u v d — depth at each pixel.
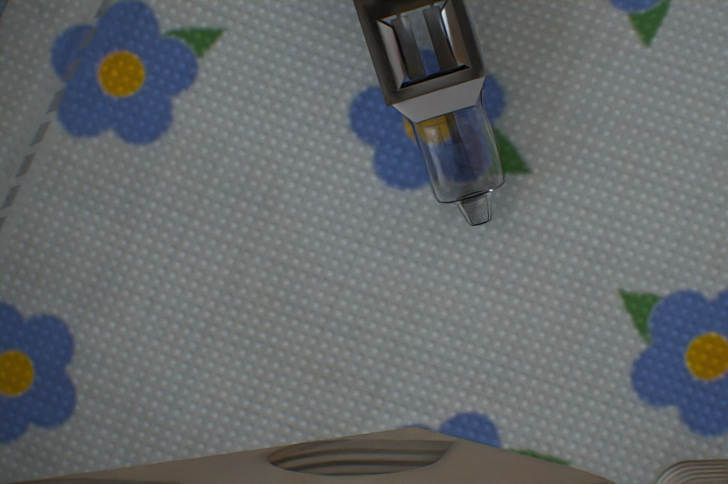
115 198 0.216
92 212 0.216
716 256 0.211
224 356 0.215
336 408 0.214
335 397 0.214
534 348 0.212
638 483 0.211
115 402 0.215
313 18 0.215
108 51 0.217
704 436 0.211
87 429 0.215
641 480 0.211
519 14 0.213
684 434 0.211
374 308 0.214
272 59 0.215
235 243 0.215
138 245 0.216
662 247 0.211
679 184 0.211
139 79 0.216
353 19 0.215
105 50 0.217
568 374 0.212
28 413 0.216
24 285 0.216
